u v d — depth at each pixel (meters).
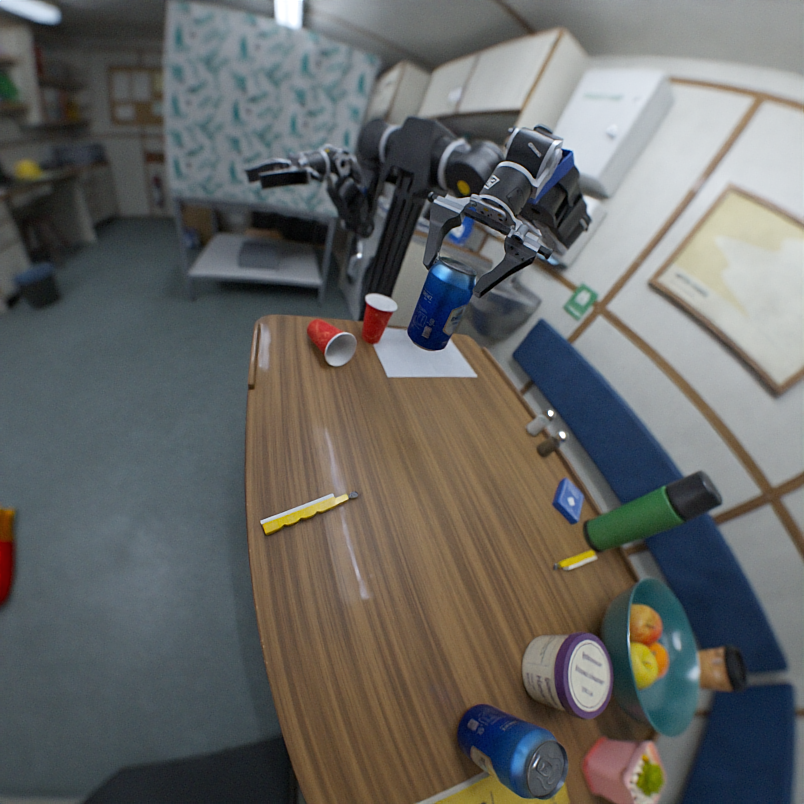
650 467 0.693
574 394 0.947
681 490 0.297
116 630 0.427
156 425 0.892
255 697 0.492
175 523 0.716
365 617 0.250
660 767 0.111
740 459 0.470
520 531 0.406
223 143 0.846
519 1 0.387
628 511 0.376
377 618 0.254
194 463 0.878
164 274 1.547
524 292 1.144
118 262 1.430
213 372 1.189
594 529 0.429
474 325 1.220
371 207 0.571
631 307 0.741
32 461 0.526
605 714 0.220
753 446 0.439
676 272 0.577
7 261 0.621
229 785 0.222
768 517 0.386
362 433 0.424
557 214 0.297
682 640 0.255
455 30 0.683
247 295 1.737
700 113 0.340
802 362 0.310
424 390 0.563
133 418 0.857
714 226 0.441
